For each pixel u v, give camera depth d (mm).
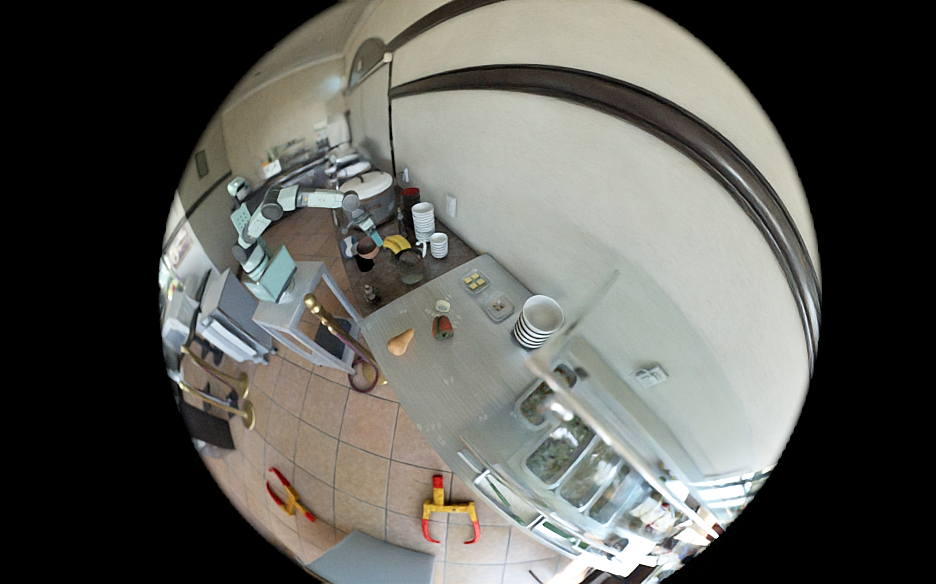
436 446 482
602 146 356
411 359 637
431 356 656
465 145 706
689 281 339
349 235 1052
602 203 450
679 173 245
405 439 1081
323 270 885
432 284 838
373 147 1586
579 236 565
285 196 364
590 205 482
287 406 921
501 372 658
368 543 391
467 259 1039
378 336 663
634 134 275
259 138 979
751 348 188
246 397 734
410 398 559
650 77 137
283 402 923
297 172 1969
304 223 2291
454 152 780
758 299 160
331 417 1023
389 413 1169
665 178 281
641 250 425
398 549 455
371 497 733
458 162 801
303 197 418
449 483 939
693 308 349
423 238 1015
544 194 581
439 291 822
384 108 991
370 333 664
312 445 825
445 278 867
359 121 1619
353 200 560
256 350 927
